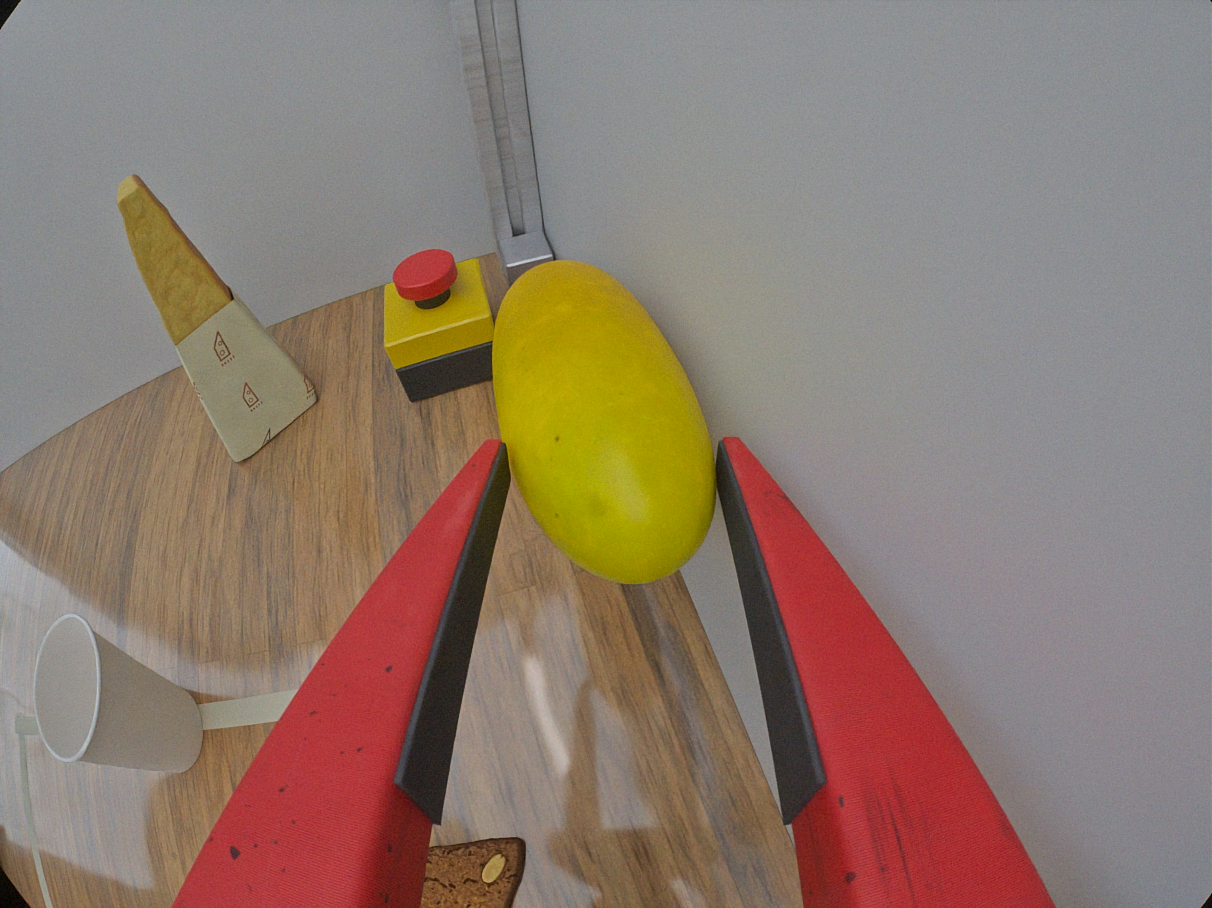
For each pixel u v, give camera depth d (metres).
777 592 0.082
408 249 0.401
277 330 0.396
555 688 0.230
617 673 0.234
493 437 0.316
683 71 0.100
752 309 0.112
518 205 0.374
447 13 0.258
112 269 0.277
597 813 0.194
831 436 0.096
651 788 0.201
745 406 0.132
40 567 0.252
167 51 0.180
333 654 0.068
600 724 0.219
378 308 0.399
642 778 0.204
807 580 0.083
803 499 0.114
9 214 0.170
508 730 0.218
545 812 0.195
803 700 0.063
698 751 0.210
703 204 0.118
